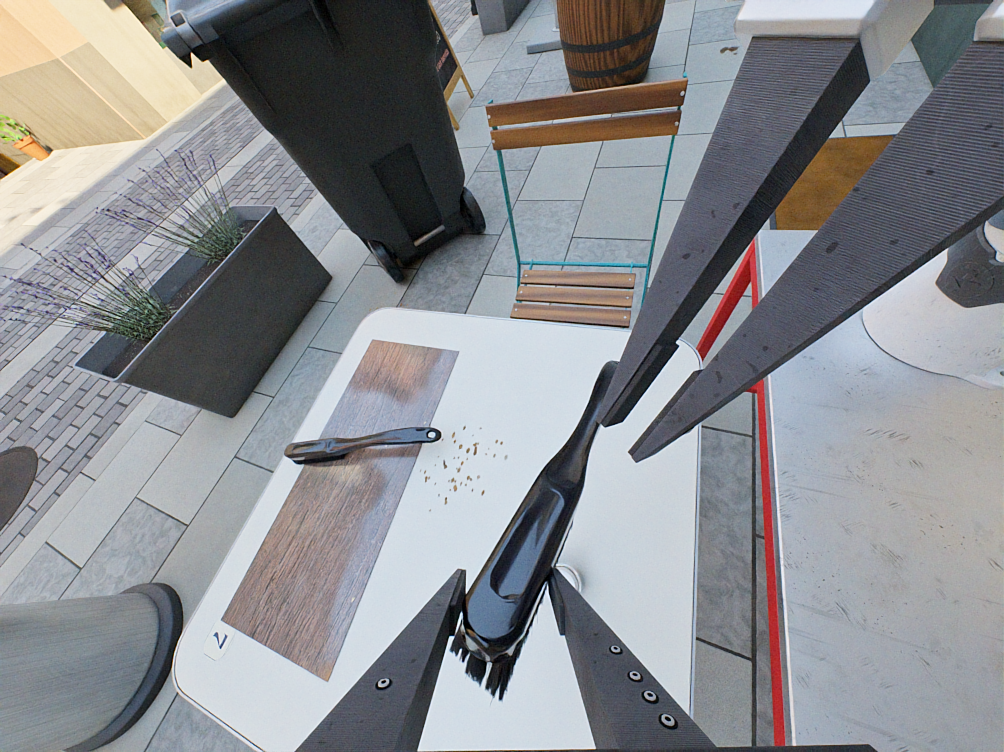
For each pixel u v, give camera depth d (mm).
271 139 3329
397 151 1342
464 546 400
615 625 334
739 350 70
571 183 1906
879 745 270
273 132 1110
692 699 297
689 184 1691
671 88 592
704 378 77
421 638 92
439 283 1733
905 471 354
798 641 309
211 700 378
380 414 518
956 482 340
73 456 1696
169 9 908
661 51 2451
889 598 310
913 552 322
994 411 362
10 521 1572
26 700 827
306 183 2655
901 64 1794
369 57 1090
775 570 348
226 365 1508
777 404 414
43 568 1399
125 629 1042
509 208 889
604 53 2056
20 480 1690
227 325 1480
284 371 1663
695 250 75
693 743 59
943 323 362
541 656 334
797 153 64
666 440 86
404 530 425
